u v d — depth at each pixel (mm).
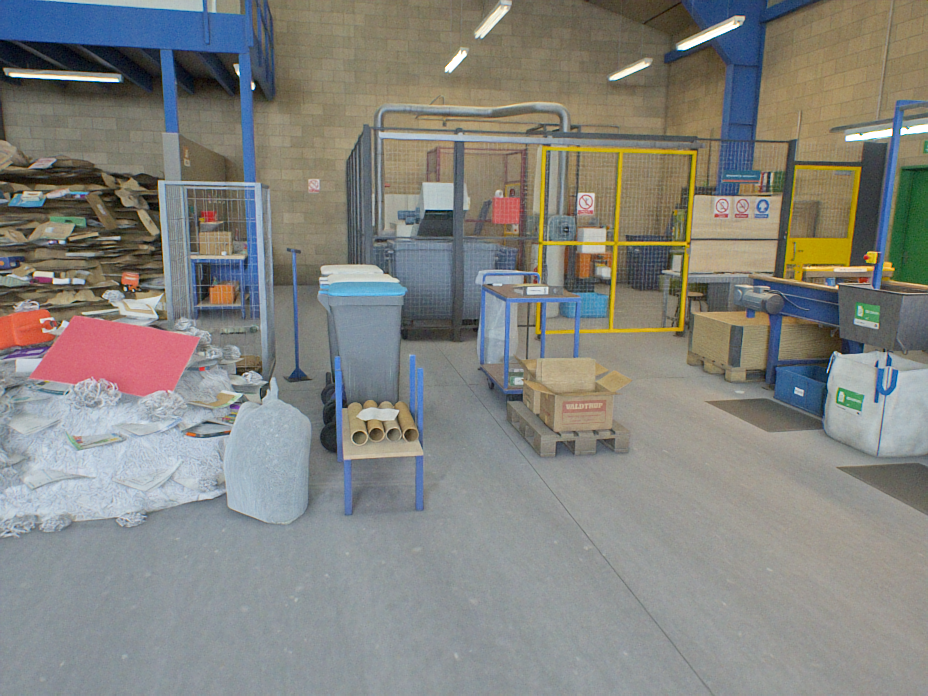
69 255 8683
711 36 9697
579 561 3108
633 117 14181
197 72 12043
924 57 8169
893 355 4844
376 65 13060
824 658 2467
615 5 13357
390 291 4279
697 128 13092
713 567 3076
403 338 8191
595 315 10059
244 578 2928
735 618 2696
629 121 14181
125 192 9843
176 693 2241
